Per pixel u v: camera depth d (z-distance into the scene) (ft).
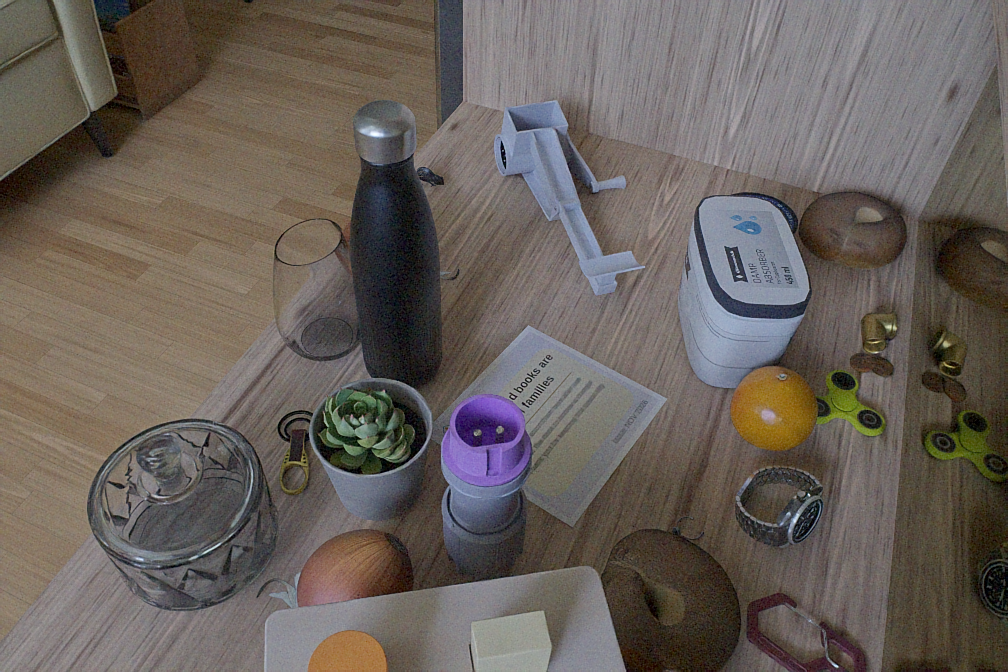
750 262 2.211
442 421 2.256
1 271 5.146
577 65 3.110
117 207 5.633
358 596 1.659
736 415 2.171
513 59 3.201
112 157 6.046
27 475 4.102
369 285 2.013
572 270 2.712
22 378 4.542
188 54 6.604
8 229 5.436
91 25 5.283
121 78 6.172
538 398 2.324
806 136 2.940
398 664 1.296
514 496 1.700
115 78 6.199
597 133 3.284
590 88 3.156
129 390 4.512
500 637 1.233
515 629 1.243
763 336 2.174
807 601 1.922
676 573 1.803
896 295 2.685
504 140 2.959
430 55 7.274
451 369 2.393
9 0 4.692
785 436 2.100
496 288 2.639
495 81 3.304
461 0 3.443
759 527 1.969
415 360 2.215
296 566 1.942
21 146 5.125
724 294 2.121
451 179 3.042
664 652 1.688
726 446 2.233
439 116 3.919
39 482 4.077
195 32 7.459
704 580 1.796
